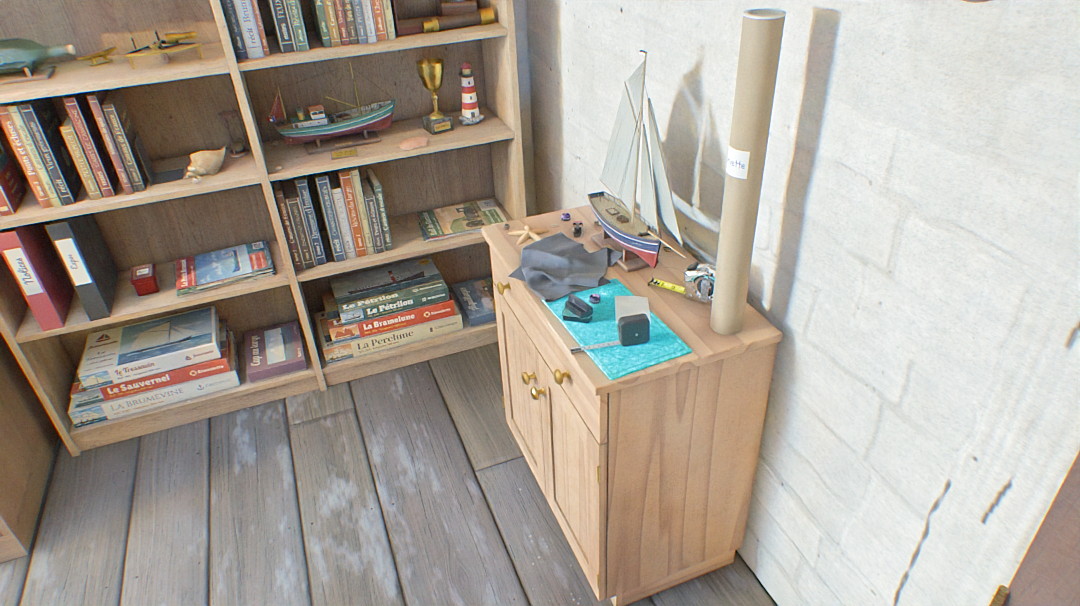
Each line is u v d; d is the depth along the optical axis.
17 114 1.812
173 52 2.040
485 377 2.557
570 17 2.112
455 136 2.287
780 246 1.426
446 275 2.822
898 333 1.177
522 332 1.793
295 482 2.180
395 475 2.181
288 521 2.050
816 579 1.578
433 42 2.064
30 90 1.769
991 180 0.957
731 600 1.785
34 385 2.138
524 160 2.719
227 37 1.861
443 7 2.165
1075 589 0.468
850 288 1.263
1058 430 0.948
